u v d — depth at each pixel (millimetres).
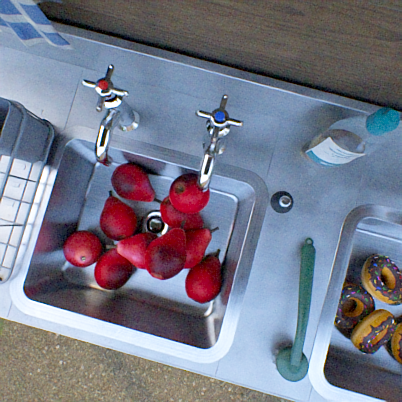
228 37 405
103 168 715
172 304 695
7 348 1426
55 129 574
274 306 552
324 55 390
